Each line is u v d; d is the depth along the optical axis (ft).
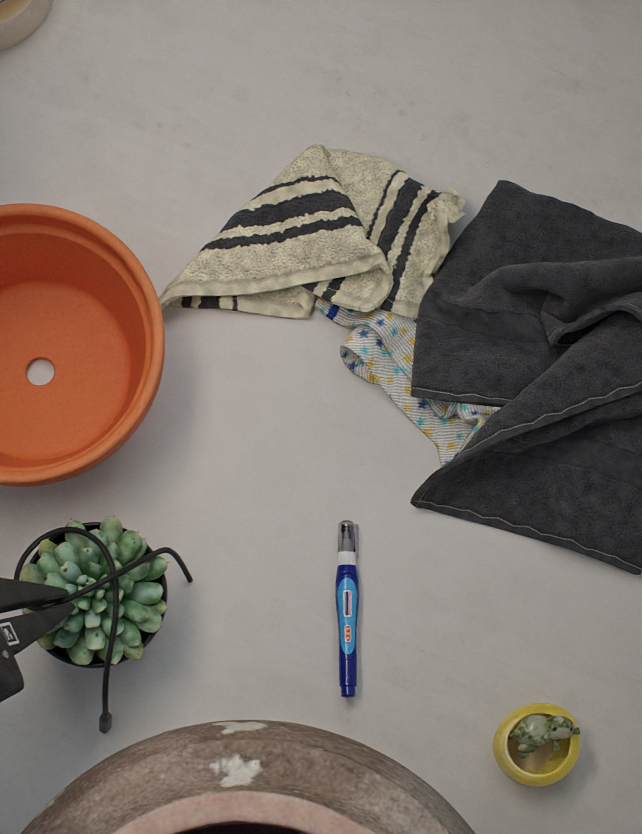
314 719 5.253
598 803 5.200
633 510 5.271
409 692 5.262
